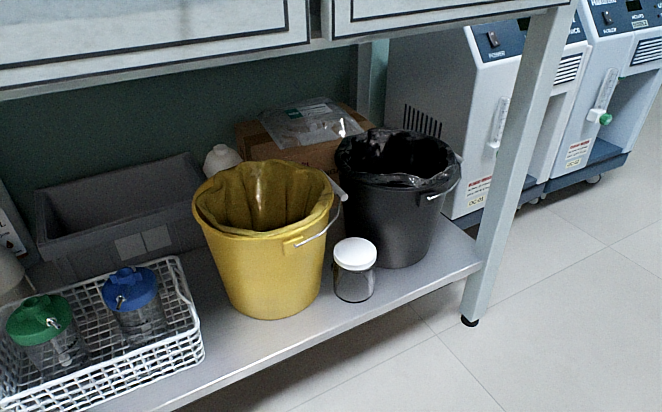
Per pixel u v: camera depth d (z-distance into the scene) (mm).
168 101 943
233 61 409
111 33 322
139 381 616
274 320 724
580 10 1004
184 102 961
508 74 893
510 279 1074
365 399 820
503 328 953
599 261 1126
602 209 1312
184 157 939
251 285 662
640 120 1266
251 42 375
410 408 805
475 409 803
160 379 635
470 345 917
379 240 774
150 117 942
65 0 298
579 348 910
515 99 666
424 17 449
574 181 1273
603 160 1289
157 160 924
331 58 1082
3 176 863
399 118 1112
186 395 618
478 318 943
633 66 1107
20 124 831
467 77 872
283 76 1044
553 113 1076
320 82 1102
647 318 973
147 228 776
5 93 336
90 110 878
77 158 913
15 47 298
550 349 908
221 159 904
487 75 862
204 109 991
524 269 1103
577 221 1264
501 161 727
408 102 1060
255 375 862
